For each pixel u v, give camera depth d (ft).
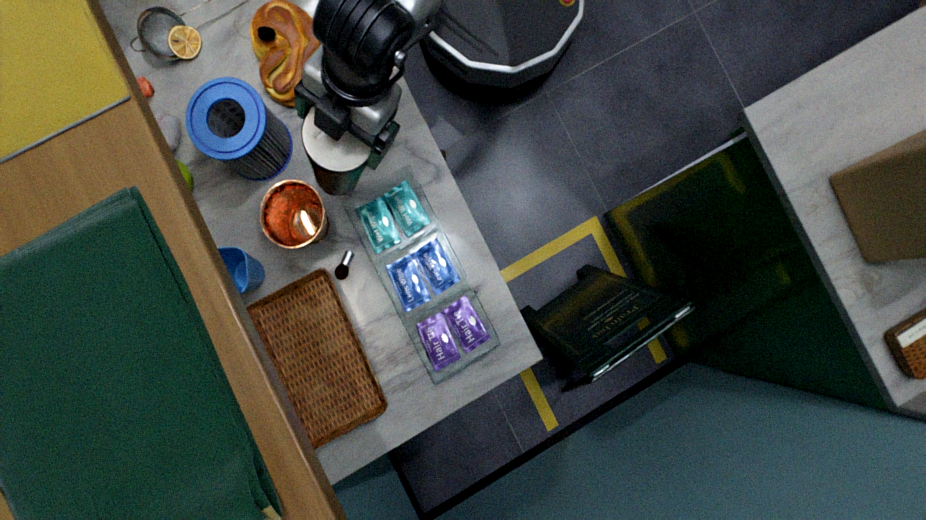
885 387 2.919
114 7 2.766
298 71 2.666
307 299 2.729
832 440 3.037
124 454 1.184
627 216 5.172
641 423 4.671
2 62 1.224
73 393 1.185
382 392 2.693
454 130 5.707
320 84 1.760
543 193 5.727
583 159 5.776
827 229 2.938
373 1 1.485
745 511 2.874
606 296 4.679
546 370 5.621
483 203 5.681
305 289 2.731
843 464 2.807
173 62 2.768
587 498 3.948
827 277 2.941
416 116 2.831
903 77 3.017
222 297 1.236
